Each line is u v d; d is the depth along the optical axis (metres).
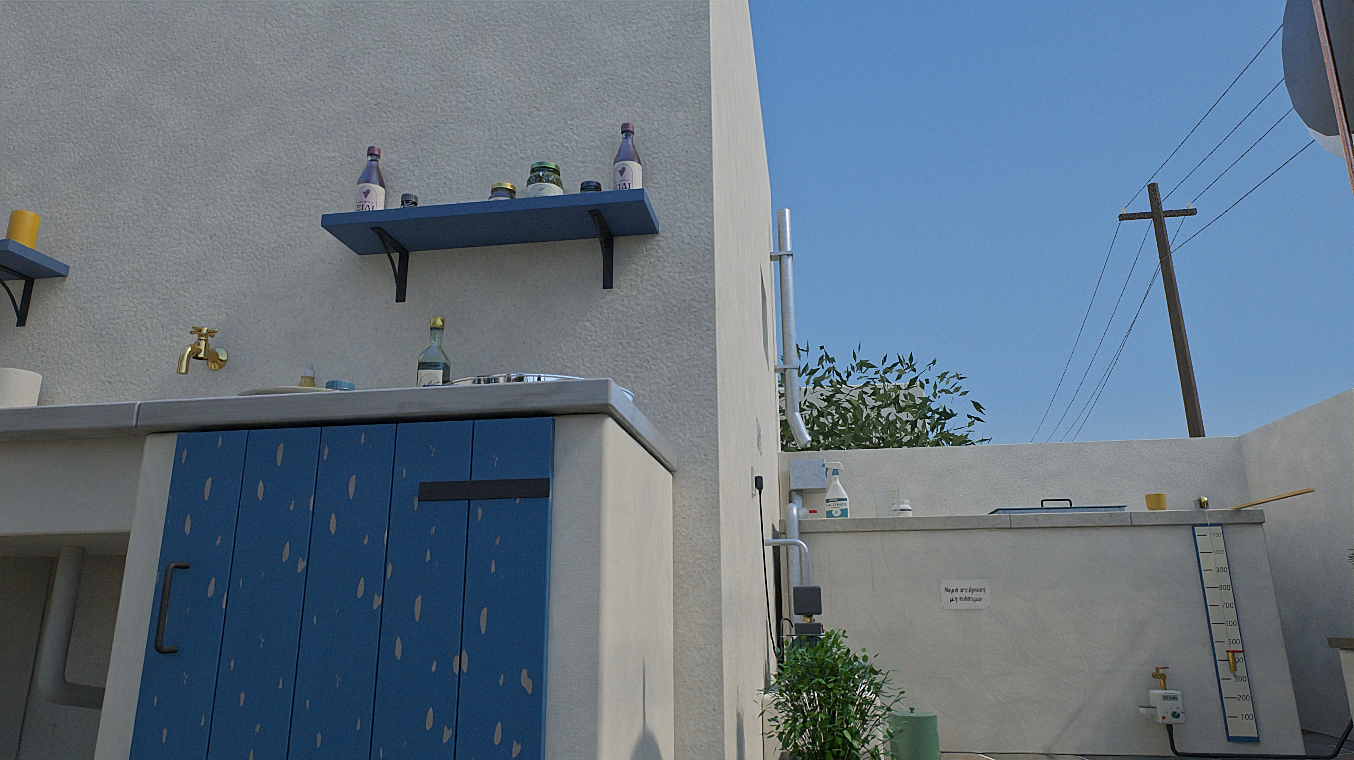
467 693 1.204
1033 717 3.537
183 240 2.216
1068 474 4.786
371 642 1.243
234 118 2.291
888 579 3.760
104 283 2.218
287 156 2.234
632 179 1.990
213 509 1.335
